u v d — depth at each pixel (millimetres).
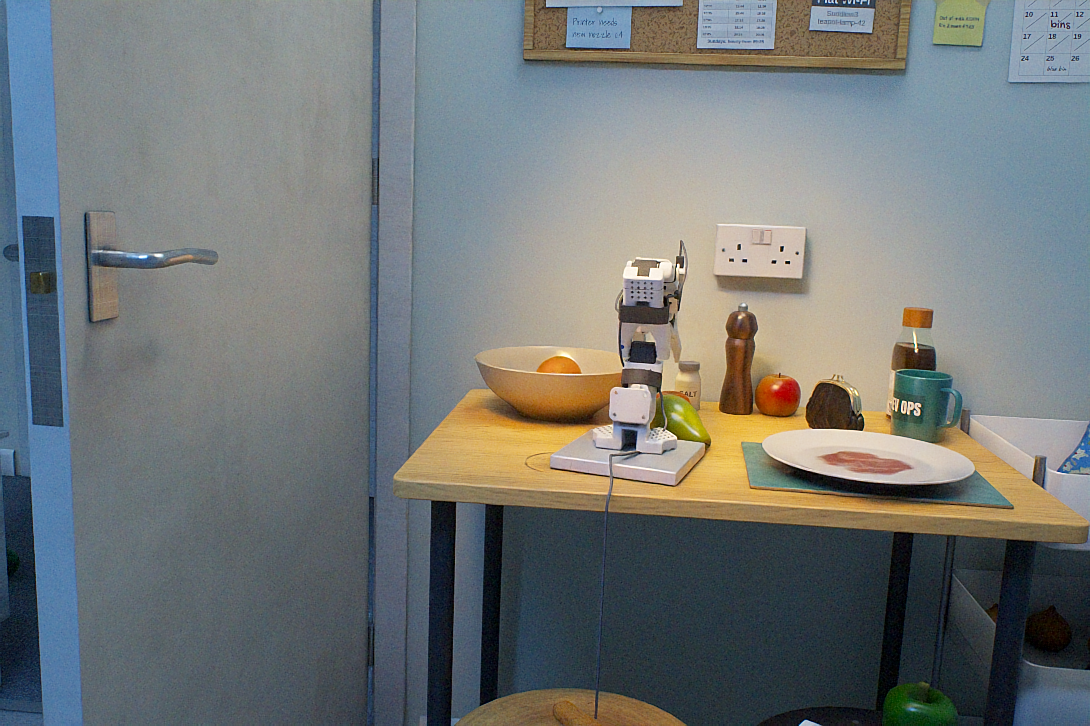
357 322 1653
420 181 1679
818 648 1748
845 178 1610
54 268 885
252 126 1231
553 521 1757
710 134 1619
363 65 1602
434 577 1204
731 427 1479
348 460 1654
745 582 1741
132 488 1019
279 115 1305
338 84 1501
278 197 1318
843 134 1599
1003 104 1568
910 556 1613
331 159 1493
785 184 1621
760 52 1582
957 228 1606
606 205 1655
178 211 1072
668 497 1118
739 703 1780
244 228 1227
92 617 965
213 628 1216
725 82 1603
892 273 1628
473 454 1268
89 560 954
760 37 1577
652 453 1234
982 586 1661
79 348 916
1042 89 1558
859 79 1583
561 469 1214
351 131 1568
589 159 1645
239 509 1265
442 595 1206
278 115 1302
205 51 1106
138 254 926
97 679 980
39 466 921
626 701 1228
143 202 1004
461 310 1709
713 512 1114
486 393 1661
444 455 1257
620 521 1745
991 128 1575
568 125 1639
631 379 1290
